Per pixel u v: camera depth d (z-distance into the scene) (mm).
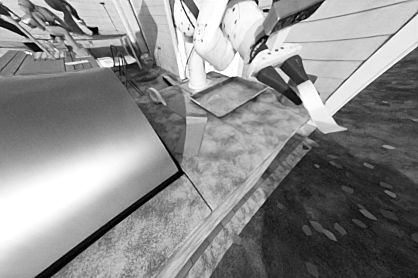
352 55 975
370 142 1373
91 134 215
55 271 243
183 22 418
